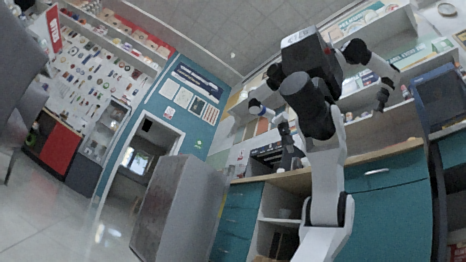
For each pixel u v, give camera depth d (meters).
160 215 1.037
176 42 4.239
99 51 2.989
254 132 3.019
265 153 1.940
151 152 6.699
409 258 0.348
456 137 0.355
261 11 3.158
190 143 4.083
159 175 1.318
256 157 2.051
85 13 2.561
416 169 0.506
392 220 0.506
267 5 3.002
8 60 0.197
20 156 1.115
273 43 3.795
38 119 1.913
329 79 0.624
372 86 1.258
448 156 0.375
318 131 0.612
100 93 2.935
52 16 0.893
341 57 0.695
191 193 1.145
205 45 4.272
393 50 1.344
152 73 3.638
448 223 0.449
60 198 1.113
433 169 0.620
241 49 4.168
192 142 4.120
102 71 3.033
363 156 0.760
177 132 3.957
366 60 0.657
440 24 0.757
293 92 0.512
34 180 0.922
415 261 0.317
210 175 1.303
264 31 3.576
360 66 1.722
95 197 2.492
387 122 1.143
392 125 1.145
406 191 0.510
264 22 3.376
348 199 0.521
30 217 0.405
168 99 4.019
